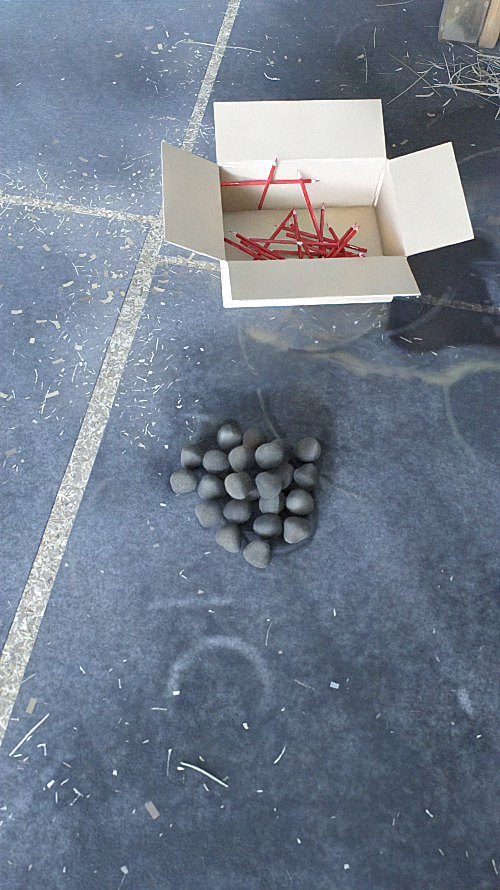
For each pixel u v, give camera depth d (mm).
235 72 1638
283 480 1101
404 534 1099
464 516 1117
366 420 1197
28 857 876
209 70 1640
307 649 1009
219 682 983
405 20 1759
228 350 1258
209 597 1041
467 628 1032
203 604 1035
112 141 1511
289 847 891
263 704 971
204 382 1223
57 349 1246
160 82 1612
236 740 948
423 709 975
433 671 1000
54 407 1188
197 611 1030
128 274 1335
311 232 1377
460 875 883
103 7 1742
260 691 979
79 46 1664
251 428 1146
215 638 1012
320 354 1260
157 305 1301
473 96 1625
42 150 1490
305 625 1026
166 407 1196
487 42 1702
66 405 1191
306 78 1637
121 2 1754
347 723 963
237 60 1660
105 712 960
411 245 1222
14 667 985
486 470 1159
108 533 1083
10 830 890
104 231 1385
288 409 1202
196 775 926
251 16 1746
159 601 1035
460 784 932
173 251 1367
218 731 953
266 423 1187
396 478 1146
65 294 1306
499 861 892
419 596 1052
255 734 952
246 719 961
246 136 1290
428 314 1312
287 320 1295
